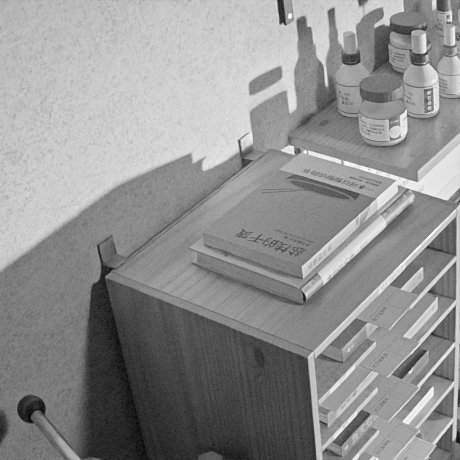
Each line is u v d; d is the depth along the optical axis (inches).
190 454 57.74
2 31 43.41
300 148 61.79
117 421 59.19
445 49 60.84
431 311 55.86
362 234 50.84
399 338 53.74
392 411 54.25
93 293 53.94
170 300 50.63
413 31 58.56
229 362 50.28
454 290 56.39
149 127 52.66
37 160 47.75
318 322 47.89
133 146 52.28
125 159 52.18
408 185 75.26
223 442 54.84
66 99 47.71
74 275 52.40
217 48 54.38
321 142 60.59
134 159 52.68
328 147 60.24
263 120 59.66
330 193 52.41
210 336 50.02
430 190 78.25
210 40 53.73
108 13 47.63
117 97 50.16
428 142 59.11
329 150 60.32
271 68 58.50
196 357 51.81
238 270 50.73
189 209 57.44
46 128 47.44
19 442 53.60
